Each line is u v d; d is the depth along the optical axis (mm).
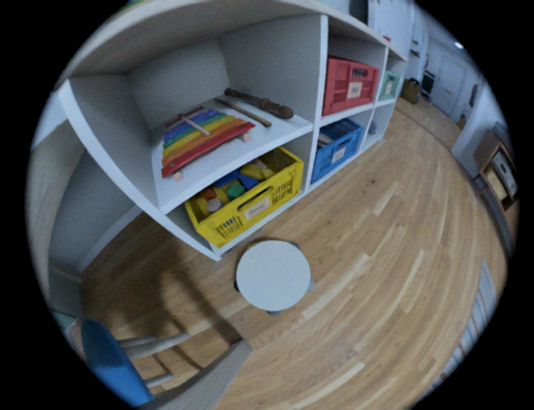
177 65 286
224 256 455
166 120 406
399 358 186
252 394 193
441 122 1270
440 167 631
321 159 431
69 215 237
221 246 408
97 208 369
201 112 331
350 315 328
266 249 414
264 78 309
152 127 385
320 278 402
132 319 299
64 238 220
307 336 310
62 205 190
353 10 283
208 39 262
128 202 495
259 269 385
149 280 400
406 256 392
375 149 700
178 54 257
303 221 505
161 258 450
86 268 374
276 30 171
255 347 298
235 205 327
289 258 397
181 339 262
